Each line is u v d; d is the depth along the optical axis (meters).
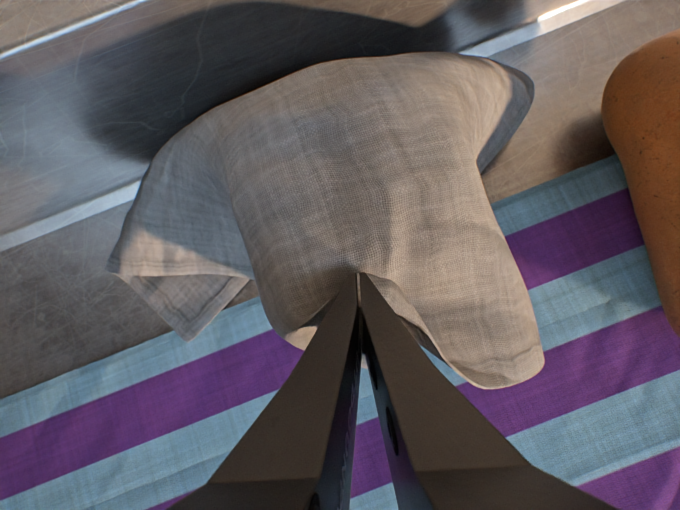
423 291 0.124
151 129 0.190
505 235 0.205
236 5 0.145
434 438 0.064
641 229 0.184
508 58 0.225
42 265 0.225
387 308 0.094
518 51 0.225
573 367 0.191
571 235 0.202
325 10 0.163
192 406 0.202
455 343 0.124
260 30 0.160
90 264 0.223
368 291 0.101
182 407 0.202
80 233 0.227
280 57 0.178
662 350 0.189
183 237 0.193
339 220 0.115
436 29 0.200
